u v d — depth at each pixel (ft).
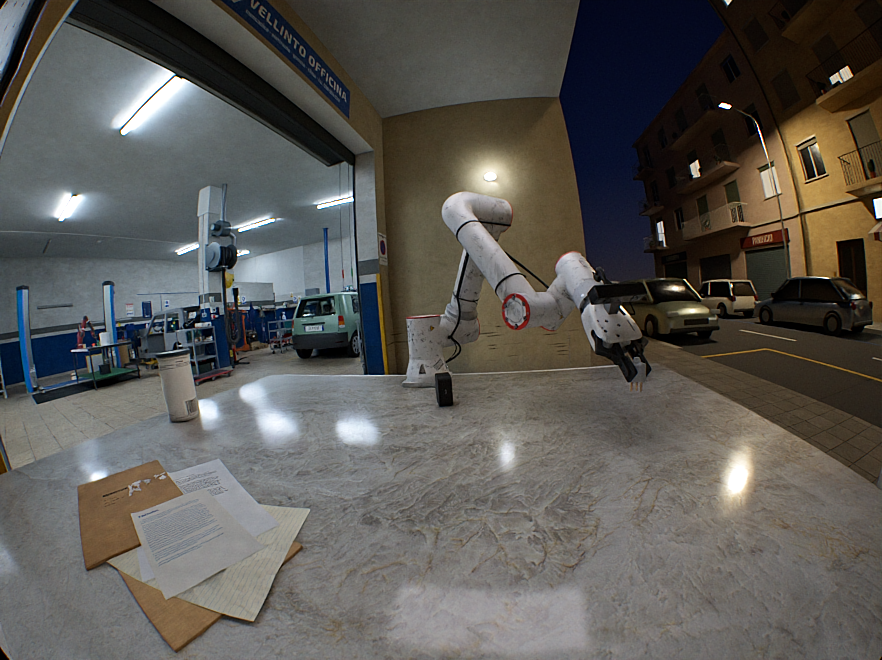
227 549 0.825
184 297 36.300
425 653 0.519
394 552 0.956
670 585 0.569
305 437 2.048
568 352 13.159
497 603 0.690
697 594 0.486
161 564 0.615
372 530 1.086
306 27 6.358
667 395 2.174
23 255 10.080
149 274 29.774
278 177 18.386
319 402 2.898
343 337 20.406
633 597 0.583
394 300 14.400
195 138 10.720
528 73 10.248
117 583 0.418
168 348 17.927
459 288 3.285
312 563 0.863
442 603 0.709
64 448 4.406
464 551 0.950
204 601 0.539
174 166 12.374
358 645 0.534
